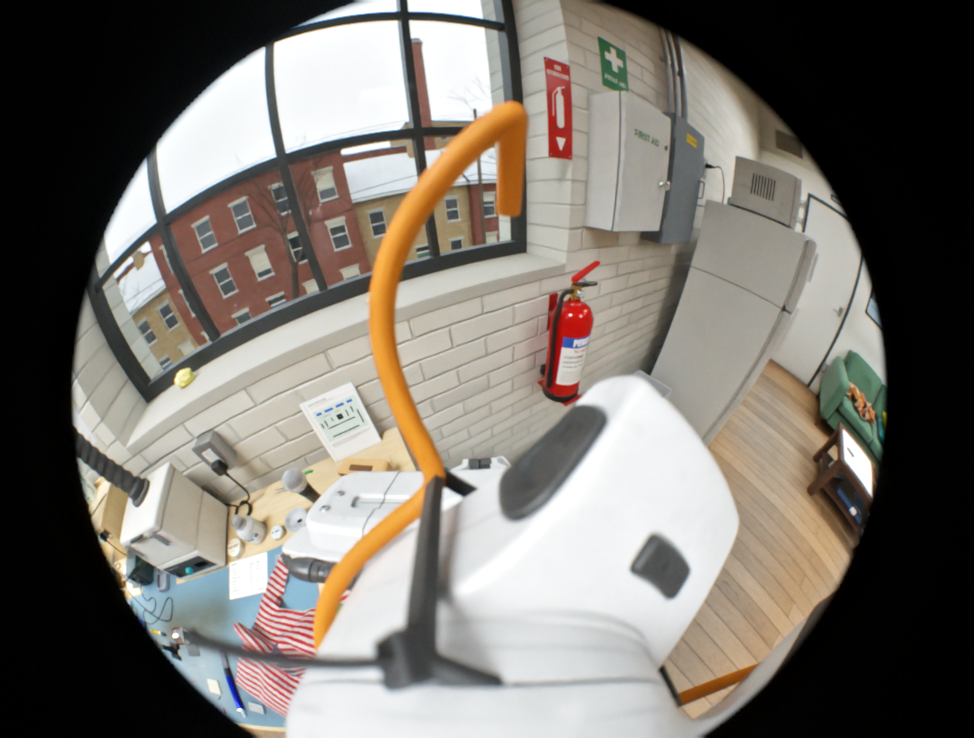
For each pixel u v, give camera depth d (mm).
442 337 698
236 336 549
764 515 956
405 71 361
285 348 499
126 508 247
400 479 153
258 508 561
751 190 574
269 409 535
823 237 853
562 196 640
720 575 826
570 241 718
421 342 672
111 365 274
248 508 545
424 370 731
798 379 1719
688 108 521
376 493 134
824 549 567
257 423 533
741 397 1022
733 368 1023
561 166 582
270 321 589
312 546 100
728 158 841
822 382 1341
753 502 1041
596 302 966
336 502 120
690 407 1358
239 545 455
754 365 912
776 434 1332
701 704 366
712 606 730
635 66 356
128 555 252
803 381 1662
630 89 424
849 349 960
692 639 651
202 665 183
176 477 381
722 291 935
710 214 804
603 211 619
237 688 185
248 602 365
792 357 1741
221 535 459
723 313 976
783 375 1804
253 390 488
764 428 1402
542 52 351
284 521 537
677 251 1087
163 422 363
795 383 1688
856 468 515
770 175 443
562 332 767
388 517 60
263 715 157
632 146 456
